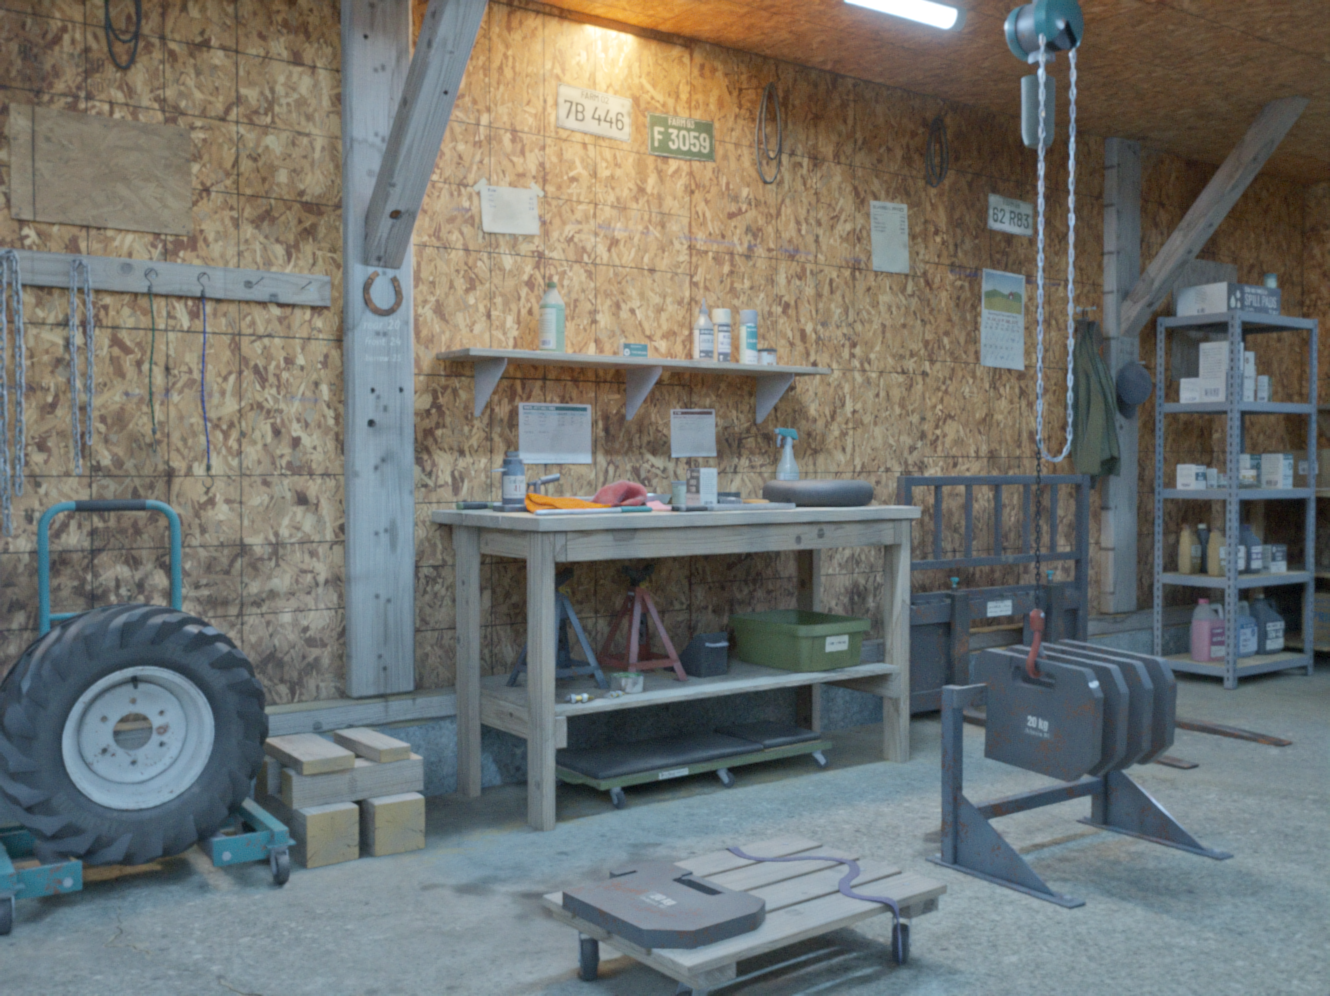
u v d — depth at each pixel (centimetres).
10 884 280.3
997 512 529.2
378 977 256.8
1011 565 572.0
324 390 386.7
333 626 390.1
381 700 391.2
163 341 359.4
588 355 412.4
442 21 342.7
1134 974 258.2
